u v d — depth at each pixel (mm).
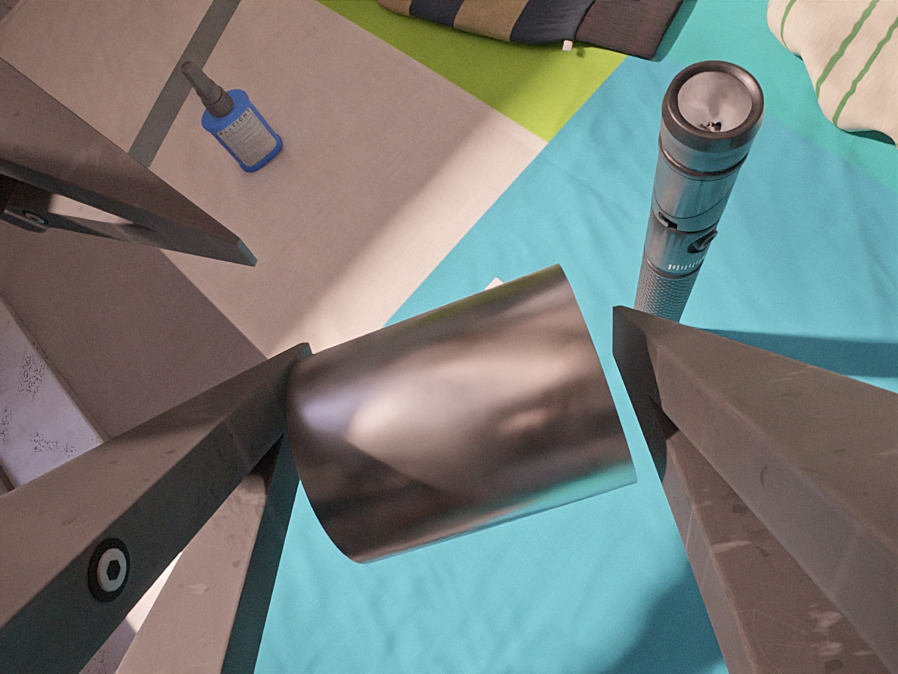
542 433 86
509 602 379
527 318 90
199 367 470
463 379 89
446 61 496
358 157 489
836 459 52
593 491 93
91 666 411
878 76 394
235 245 112
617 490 383
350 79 512
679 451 88
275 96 525
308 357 105
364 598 398
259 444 92
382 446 90
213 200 509
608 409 85
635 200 431
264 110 523
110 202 109
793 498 54
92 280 516
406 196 470
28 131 105
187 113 543
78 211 125
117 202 108
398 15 520
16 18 645
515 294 94
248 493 94
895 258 381
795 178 410
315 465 91
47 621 51
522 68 479
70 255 529
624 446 86
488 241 446
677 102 177
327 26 534
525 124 465
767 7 439
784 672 67
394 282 453
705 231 227
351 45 522
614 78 460
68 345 504
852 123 396
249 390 92
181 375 472
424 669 379
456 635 380
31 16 639
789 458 54
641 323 95
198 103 543
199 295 487
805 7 413
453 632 381
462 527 95
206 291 487
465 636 379
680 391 80
